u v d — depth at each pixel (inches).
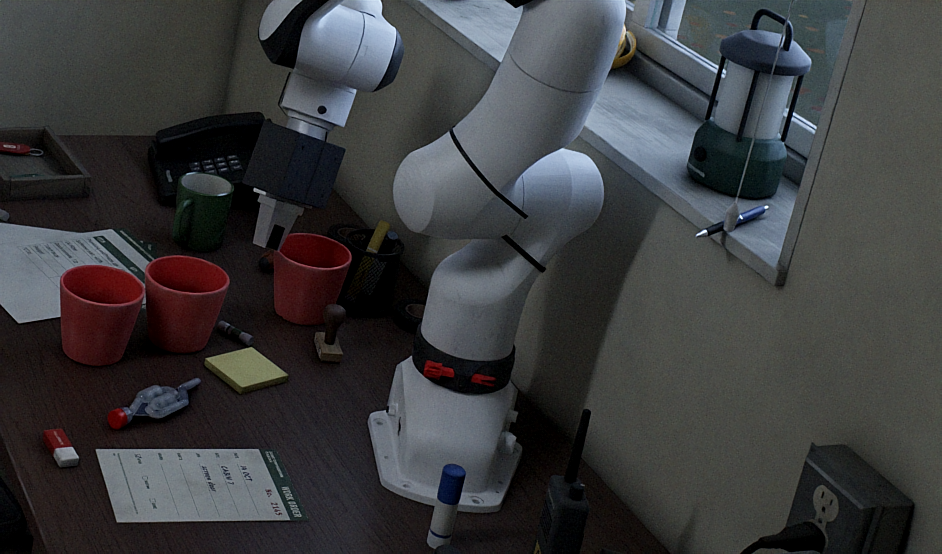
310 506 75.90
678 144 83.08
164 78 127.28
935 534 62.89
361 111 107.81
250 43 125.21
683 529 76.67
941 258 62.84
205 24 126.74
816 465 65.84
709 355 75.17
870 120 66.31
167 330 86.35
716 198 77.06
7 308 88.68
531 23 72.42
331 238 101.41
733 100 77.06
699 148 77.92
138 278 94.04
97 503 73.76
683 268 76.98
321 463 79.32
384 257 92.62
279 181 87.10
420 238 100.19
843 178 67.62
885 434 65.29
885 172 65.52
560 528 70.92
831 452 66.31
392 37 85.16
